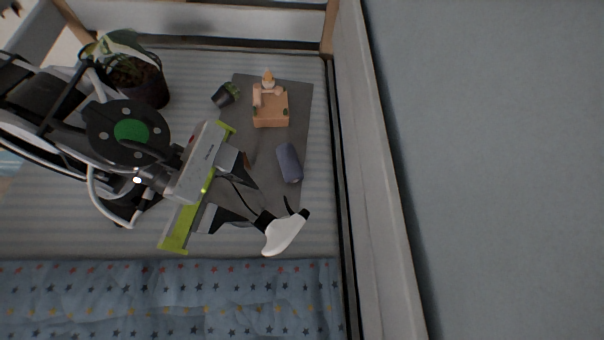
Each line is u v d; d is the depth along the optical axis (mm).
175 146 293
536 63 210
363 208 512
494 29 253
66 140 213
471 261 277
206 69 849
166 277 528
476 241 271
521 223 220
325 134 765
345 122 673
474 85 278
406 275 342
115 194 540
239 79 834
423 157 375
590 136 172
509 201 232
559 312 189
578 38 180
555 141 194
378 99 482
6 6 647
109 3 783
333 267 563
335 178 785
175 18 829
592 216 170
